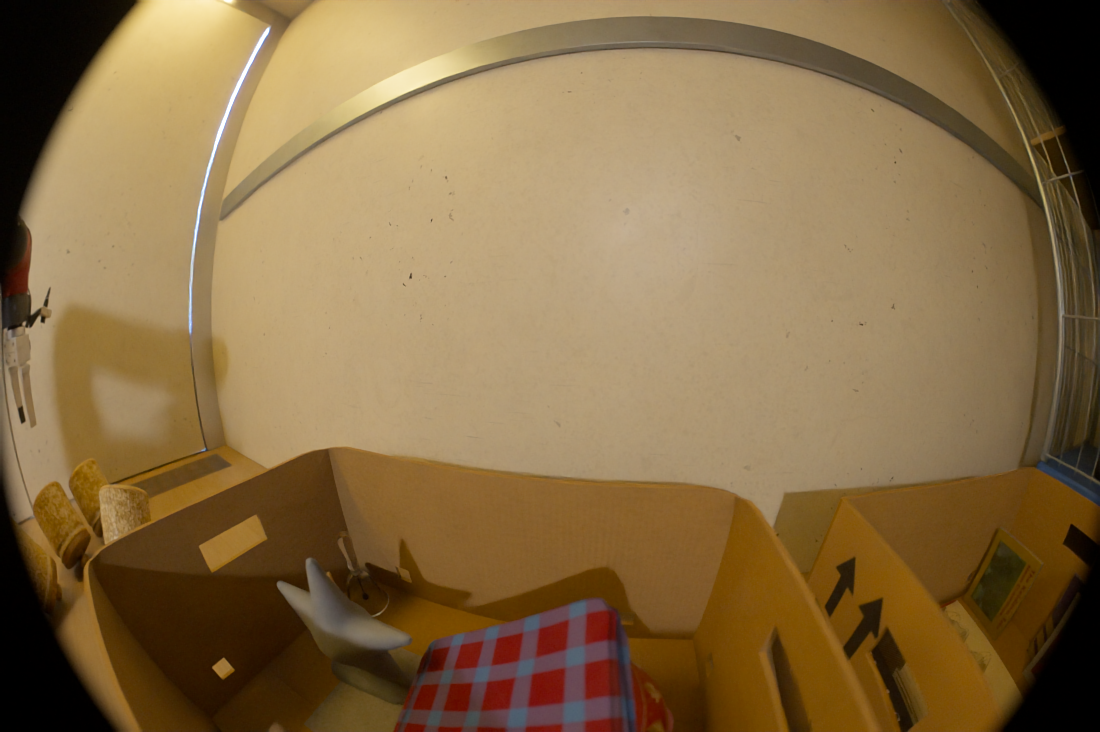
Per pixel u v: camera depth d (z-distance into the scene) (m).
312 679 0.194
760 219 0.338
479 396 0.472
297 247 0.538
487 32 0.366
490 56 0.363
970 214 0.195
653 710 0.143
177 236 0.510
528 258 0.422
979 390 0.244
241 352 0.664
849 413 0.342
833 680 0.072
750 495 0.396
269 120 0.540
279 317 0.582
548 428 0.453
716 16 0.269
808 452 0.366
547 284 0.422
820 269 0.327
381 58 0.421
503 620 0.359
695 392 0.397
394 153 0.447
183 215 0.508
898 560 0.122
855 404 0.337
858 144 0.263
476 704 0.154
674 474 0.419
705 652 0.257
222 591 0.166
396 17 0.393
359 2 0.403
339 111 0.449
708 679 0.221
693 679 0.248
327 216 0.504
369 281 0.494
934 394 0.287
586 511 0.308
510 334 0.445
